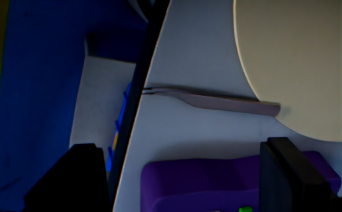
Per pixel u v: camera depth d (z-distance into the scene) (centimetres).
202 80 28.2
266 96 31.1
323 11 27.8
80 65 104.7
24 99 103.5
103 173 10.1
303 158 8.9
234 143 33.4
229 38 26.8
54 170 7.8
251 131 33.3
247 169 33.3
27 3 86.9
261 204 11.1
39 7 89.0
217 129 31.7
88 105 96.7
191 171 31.0
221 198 30.6
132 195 32.6
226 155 33.9
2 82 97.2
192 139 31.4
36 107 106.8
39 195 6.5
